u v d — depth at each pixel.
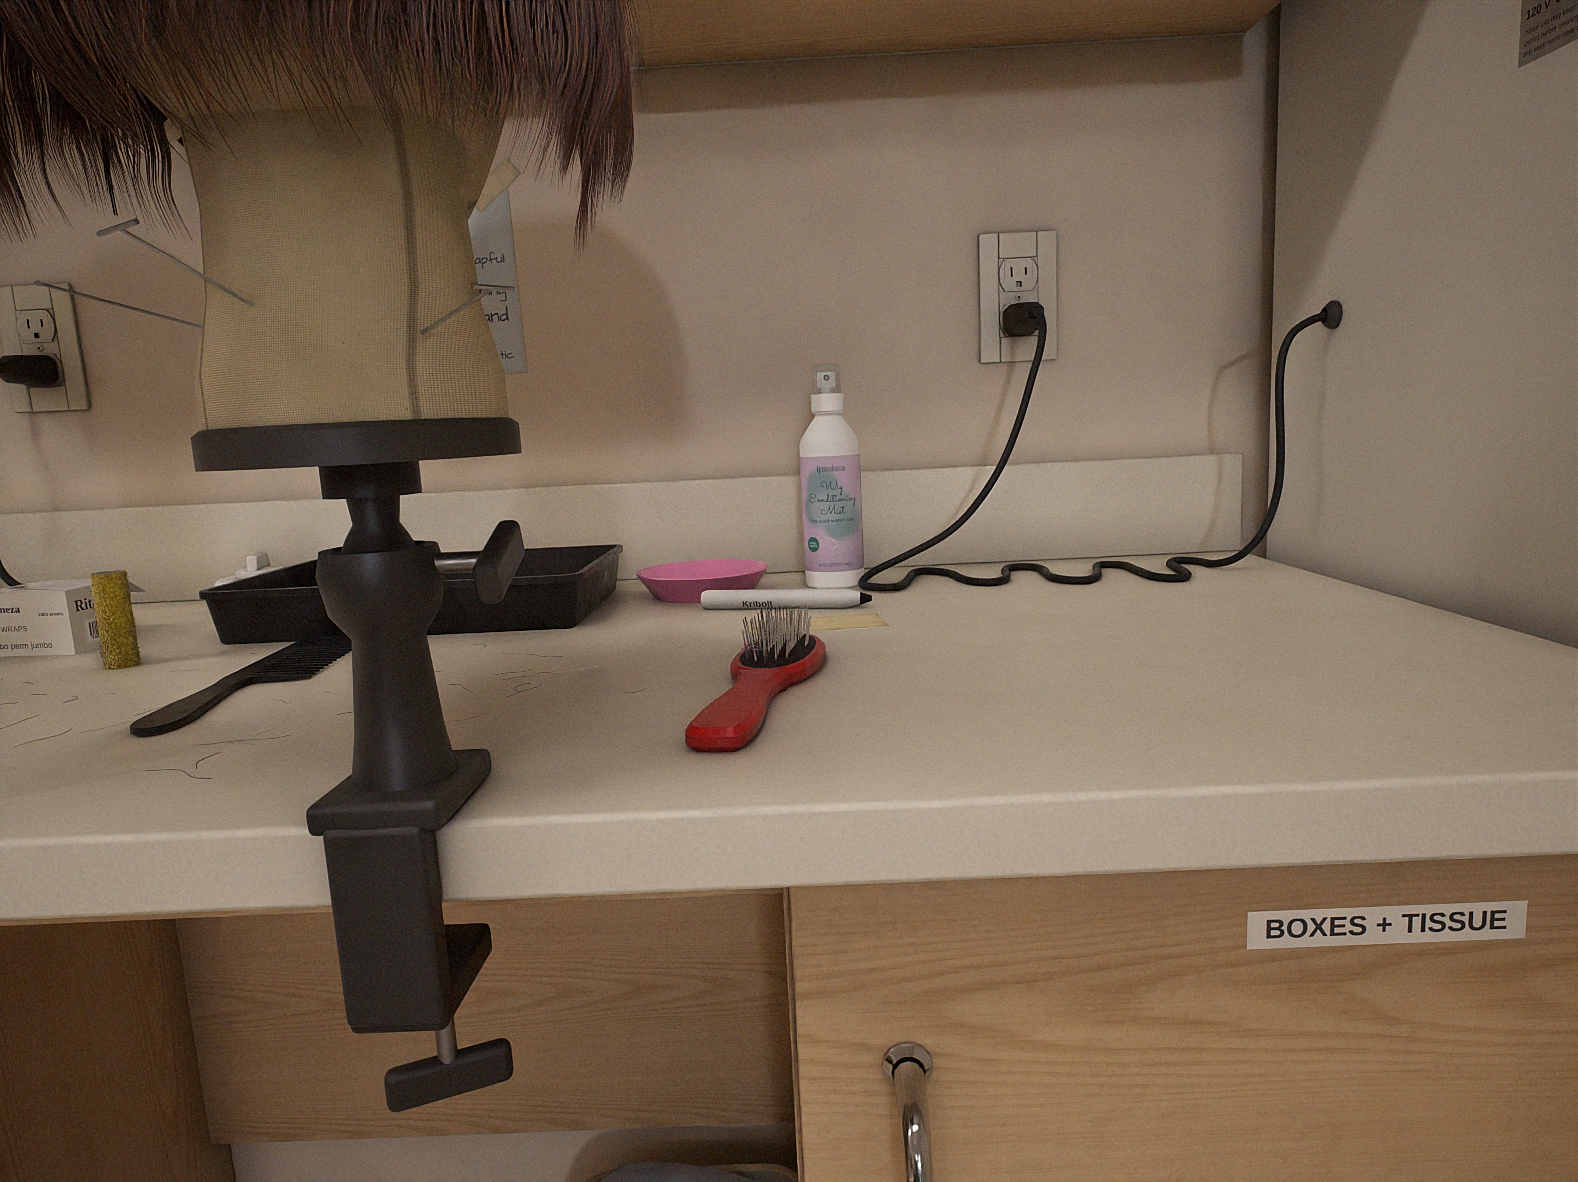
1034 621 0.662
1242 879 0.397
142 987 0.934
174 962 0.981
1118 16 0.820
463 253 0.348
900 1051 0.406
